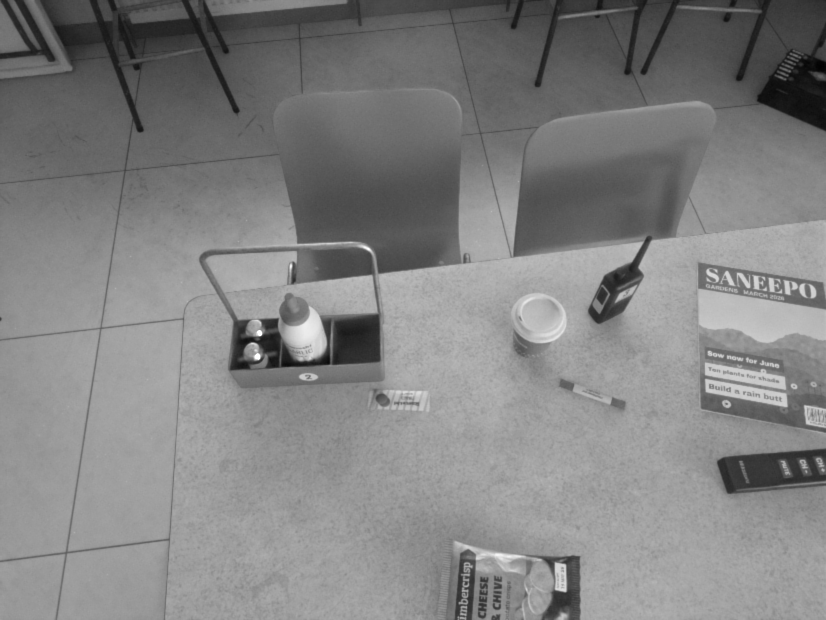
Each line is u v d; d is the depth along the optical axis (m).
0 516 1.604
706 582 0.817
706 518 0.859
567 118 1.158
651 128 1.205
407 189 1.391
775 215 2.043
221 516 0.875
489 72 2.432
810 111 2.214
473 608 0.769
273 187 2.154
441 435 0.928
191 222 2.083
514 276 1.069
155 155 2.245
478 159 2.199
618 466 0.898
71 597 1.502
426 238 1.470
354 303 1.048
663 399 0.949
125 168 2.217
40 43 2.374
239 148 2.253
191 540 0.859
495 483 0.890
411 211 1.438
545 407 0.946
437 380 0.973
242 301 1.055
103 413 1.742
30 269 2.000
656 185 1.320
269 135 2.283
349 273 1.436
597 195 1.319
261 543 0.855
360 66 2.468
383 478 0.897
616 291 0.921
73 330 1.881
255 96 2.392
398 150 1.313
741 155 2.181
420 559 0.840
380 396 0.952
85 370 1.811
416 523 0.864
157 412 1.740
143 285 1.958
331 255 1.459
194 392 0.972
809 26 2.531
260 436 0.933
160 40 2.579
